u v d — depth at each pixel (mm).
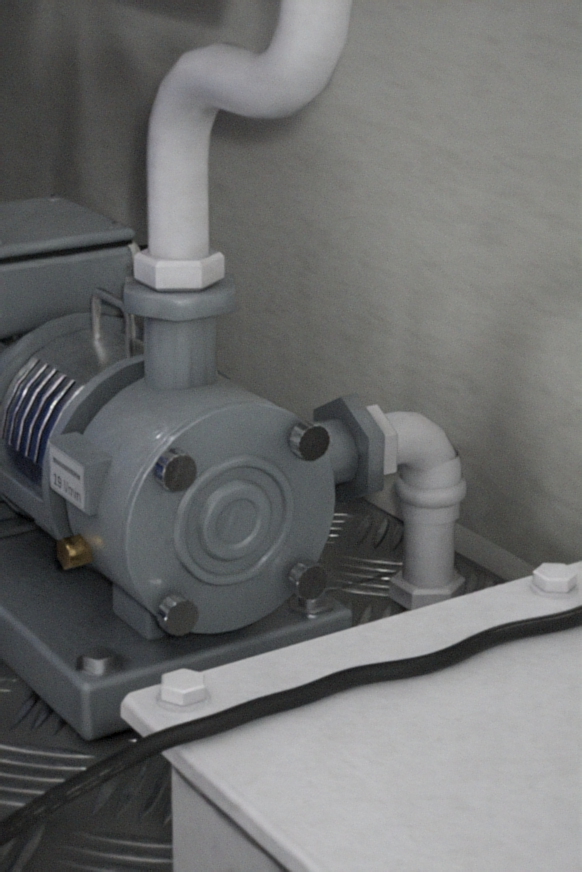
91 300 916
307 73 703
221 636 876
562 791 500
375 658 574
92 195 1366
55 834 770
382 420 918
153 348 836
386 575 1021
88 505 823
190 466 795
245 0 1129
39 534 990
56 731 851
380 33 1014
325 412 926
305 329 1141
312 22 688
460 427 1019
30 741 843
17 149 1468
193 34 1191
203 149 806
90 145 1353
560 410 940
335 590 1003
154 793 801
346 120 1058
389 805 493
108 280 961
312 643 583
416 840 477
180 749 523
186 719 536
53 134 1404
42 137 1422
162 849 760
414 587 969
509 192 943
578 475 938
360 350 1091
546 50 898
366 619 965
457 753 519
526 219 935
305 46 693
